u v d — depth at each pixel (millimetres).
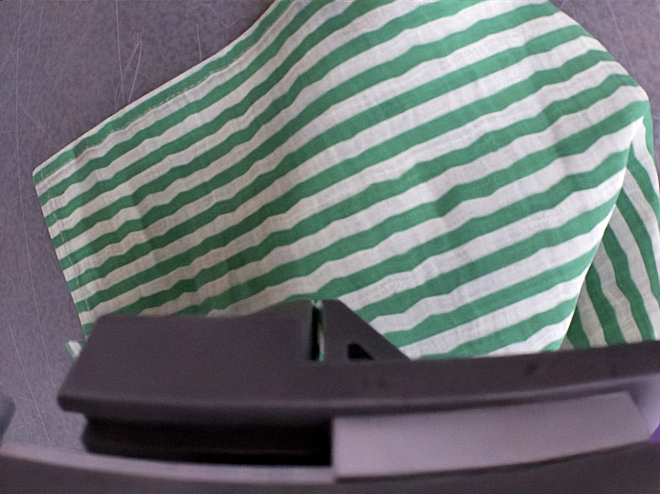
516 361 56
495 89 117
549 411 51
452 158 121
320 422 53
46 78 175
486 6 113
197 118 159
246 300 142
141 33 163
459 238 121
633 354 55
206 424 58
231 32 155
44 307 186
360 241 128
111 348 58
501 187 117
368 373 55
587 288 126
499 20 113
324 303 109
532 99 114
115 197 170
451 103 119
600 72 109
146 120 164
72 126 174
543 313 113
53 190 177
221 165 155
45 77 175
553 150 111
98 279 176
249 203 147
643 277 118
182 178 162
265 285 138
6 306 193
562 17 113
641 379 51
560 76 112
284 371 55
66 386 52
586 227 108
